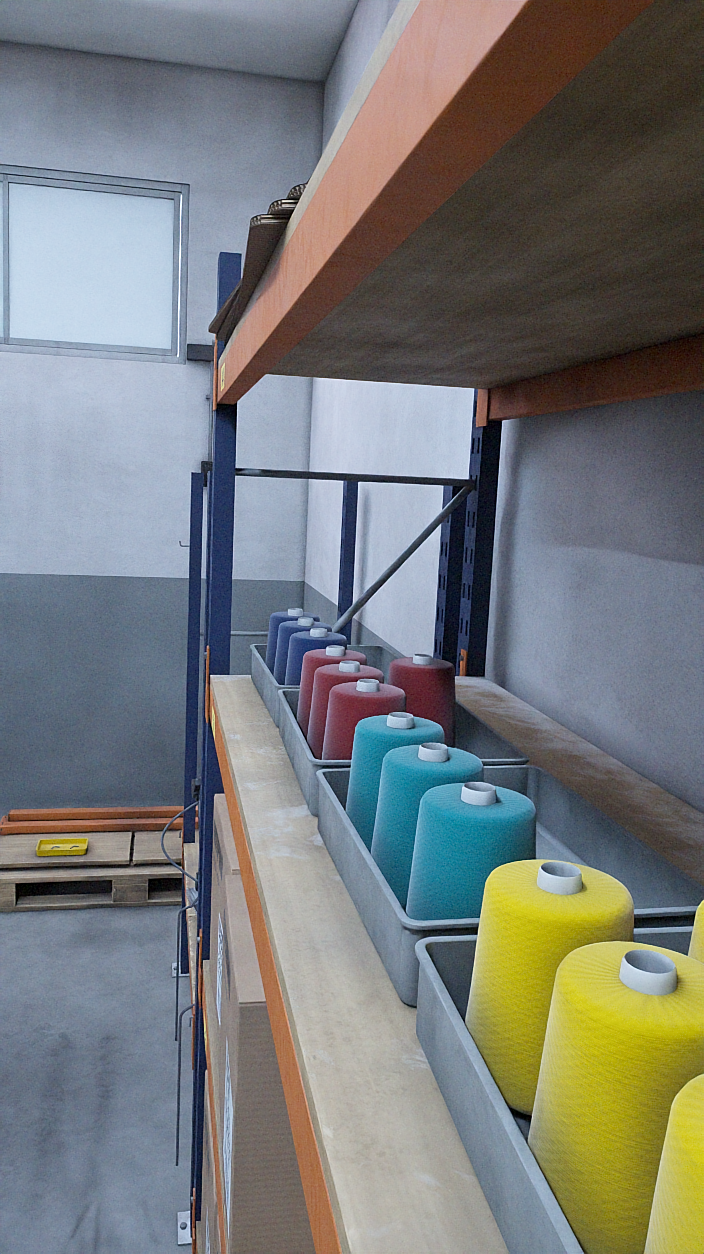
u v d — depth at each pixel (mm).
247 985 1163
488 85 325
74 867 3968
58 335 4324
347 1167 539
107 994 3280
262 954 880
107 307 4346
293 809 1122
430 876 739
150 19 3822
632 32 407
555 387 1550
